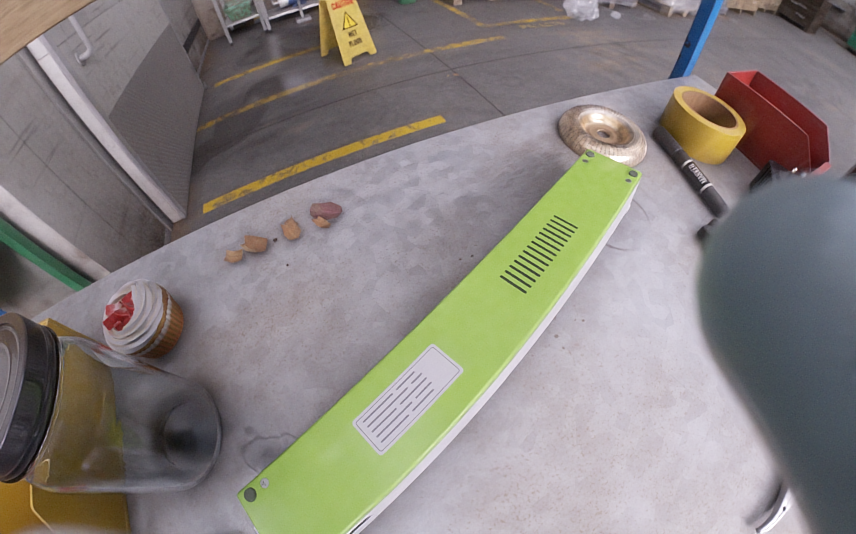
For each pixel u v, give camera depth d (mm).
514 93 1805
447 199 293
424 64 2052
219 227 289
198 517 153
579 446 178
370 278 252
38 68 584
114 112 921
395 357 174
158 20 1458
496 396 200
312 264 261
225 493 164
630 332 216
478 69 1986
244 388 205
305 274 256
